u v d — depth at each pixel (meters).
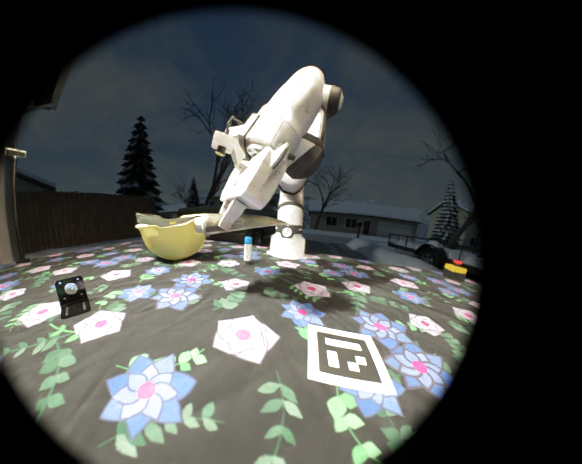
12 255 1.090
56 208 2.941
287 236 0.582
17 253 1.380
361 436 0.064
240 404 0.103
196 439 0.075
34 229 2.537
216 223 0.242
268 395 0.110
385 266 0.519
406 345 0.137
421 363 0.105
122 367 0.125
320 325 0.202
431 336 0.137
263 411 0.097
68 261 0.459
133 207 5.031
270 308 0.250
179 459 0.061
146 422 0.081
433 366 0.094
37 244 2.646
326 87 0.335
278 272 0.434
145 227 0.412
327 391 0.107
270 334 0.189
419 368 0.100
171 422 0.085
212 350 0.161
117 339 0.160
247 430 0.083
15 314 0.147
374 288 0.318
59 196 2.946
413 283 0.334
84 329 0.164
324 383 0.115
